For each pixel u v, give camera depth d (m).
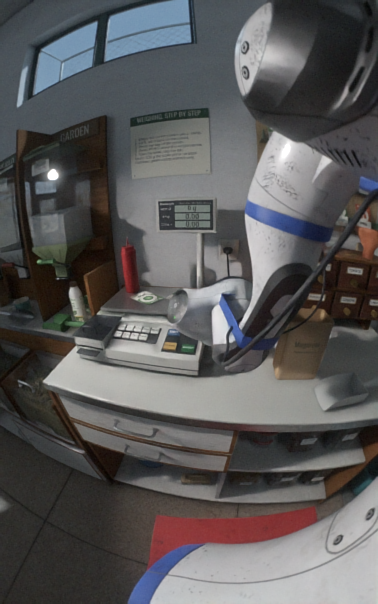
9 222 0.800
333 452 0.643
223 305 0.380
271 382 0.568
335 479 0.718
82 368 0.638
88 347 0.645
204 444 0.559
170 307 0.447
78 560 0.522
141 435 0.545
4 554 0.382
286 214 0.194
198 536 0.278
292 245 0.211
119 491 0.959
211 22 0.411
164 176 0.834
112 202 0.924
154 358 0.597
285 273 0.221
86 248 0.954
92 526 0.731
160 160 0.801
